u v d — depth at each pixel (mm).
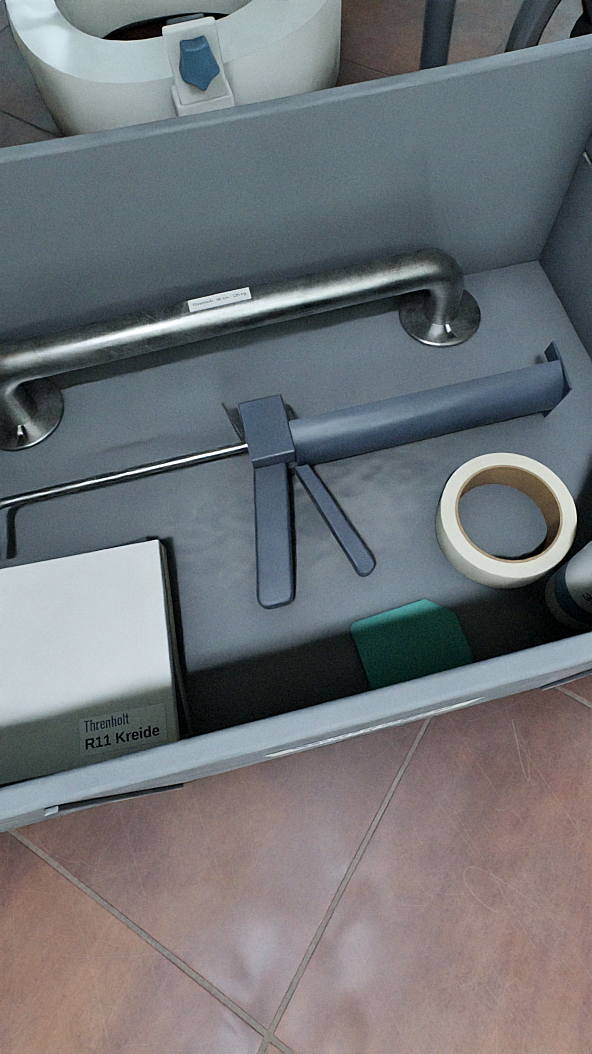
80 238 424
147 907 397
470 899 395
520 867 401
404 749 432
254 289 457
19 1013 378
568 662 239
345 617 435
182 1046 369
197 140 381
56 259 435
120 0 741
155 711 377
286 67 619
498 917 391
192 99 567
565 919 389
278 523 431
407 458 484
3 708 380
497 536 456
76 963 387
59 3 667
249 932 391
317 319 542
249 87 613
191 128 374
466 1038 367
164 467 450
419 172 444
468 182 463
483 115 415
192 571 451
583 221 482
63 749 370
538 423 494
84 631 399
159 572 413
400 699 235
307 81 651
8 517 472
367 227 479
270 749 244
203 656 426
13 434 498
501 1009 372
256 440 430
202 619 436
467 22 767
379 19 775
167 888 401
